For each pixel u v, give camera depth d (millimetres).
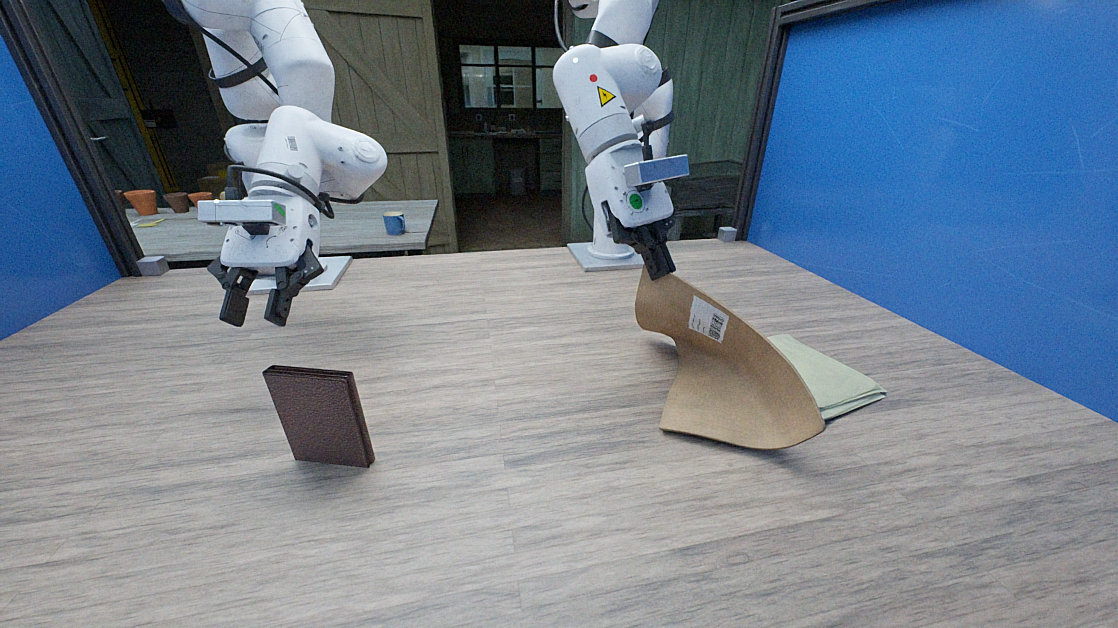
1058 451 521
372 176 649
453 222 3780
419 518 430
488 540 409
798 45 1042
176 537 409
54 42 2791
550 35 6047
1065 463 503
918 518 435
